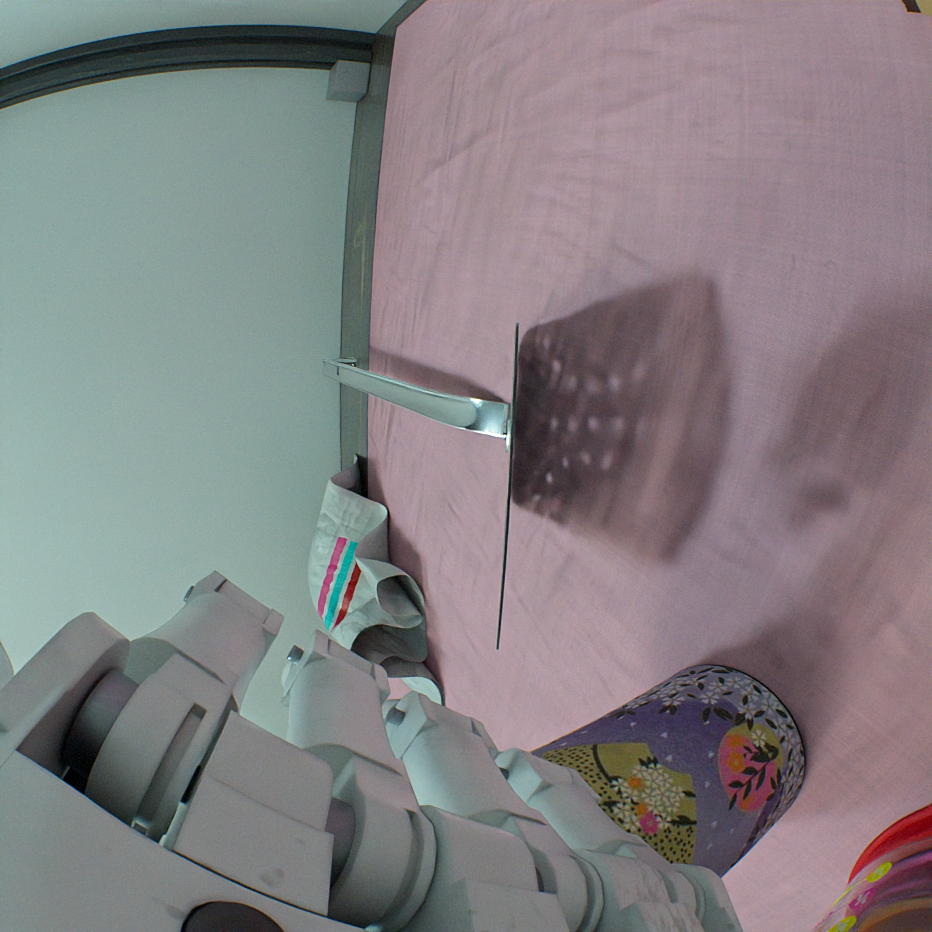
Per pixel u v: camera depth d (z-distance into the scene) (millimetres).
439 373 316
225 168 385
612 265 172
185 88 319
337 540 447
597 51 144
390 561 464
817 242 98
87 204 325
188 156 359
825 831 99
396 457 408
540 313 216
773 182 104
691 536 159
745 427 134
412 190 317
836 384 104
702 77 110
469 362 280
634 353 171
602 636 207
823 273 99
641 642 185
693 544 158
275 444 540
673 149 132
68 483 425
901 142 63
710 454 148
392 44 318
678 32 109
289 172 419
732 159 114
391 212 356
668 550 169
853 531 103
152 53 256
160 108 317
